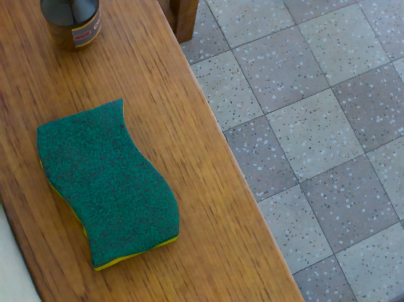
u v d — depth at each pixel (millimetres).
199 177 463
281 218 1981
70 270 438
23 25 482
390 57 2160
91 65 478
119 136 439
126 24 489
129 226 424
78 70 476
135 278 440
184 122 473
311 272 1945
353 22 2182
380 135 2081
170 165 463
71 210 449
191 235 452
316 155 2044
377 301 1937
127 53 483
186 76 482
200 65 2091
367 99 2110
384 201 2023
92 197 426
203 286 443
